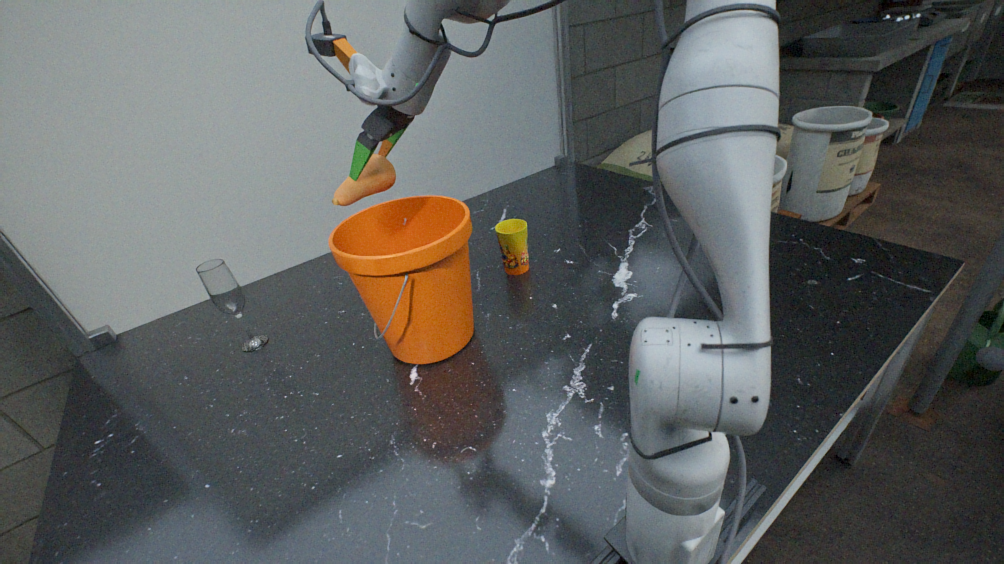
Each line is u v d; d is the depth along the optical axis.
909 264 0.962
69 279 1.019
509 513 0.602
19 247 0.949
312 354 0.949
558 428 0.710
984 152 3.112
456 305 0.828
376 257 0.699
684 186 0.347
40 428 1.220
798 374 0.744
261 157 1.162
